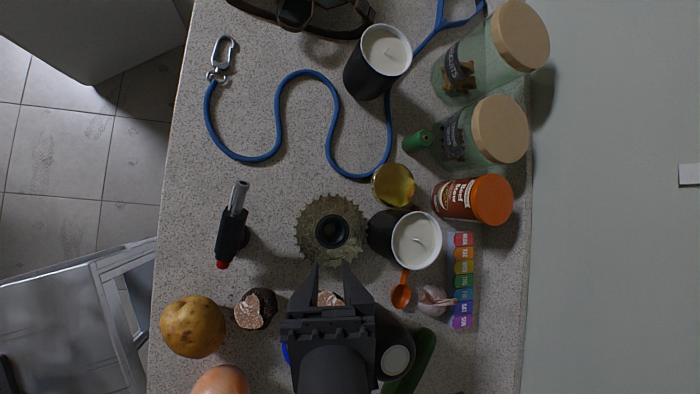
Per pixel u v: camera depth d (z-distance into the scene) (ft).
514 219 1.403
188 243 1.132
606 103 1.044
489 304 1.496
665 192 0.834
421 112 1.528
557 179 1.241
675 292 0.777
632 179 0.936
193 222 1.144
